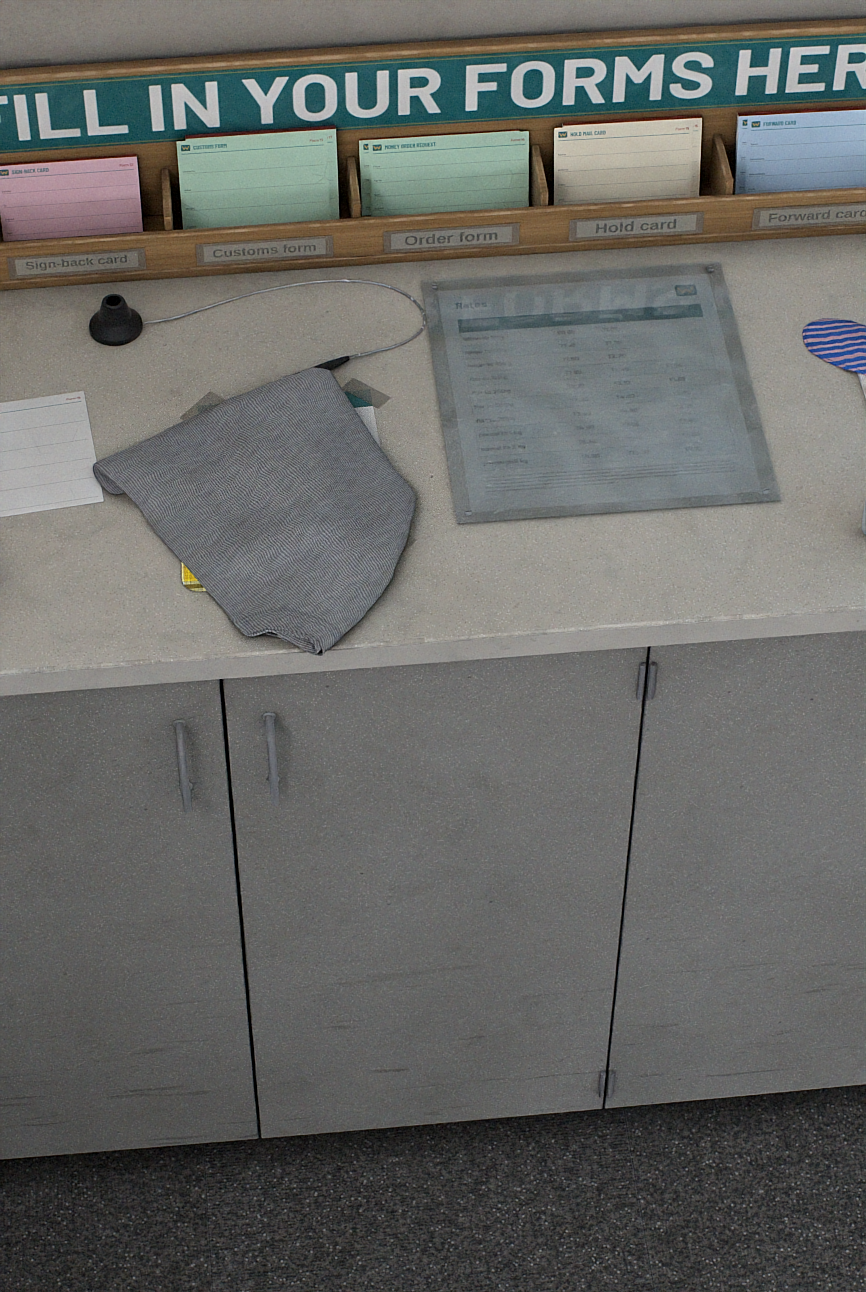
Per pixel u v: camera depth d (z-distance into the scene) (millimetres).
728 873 2904
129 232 2824
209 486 2601
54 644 2489
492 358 2727
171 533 2569
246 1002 2994
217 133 2769
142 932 2875
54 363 2720
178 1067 3077
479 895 2887
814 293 2792
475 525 2585
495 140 2806
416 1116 3208
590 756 2729
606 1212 3267
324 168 2795
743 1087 3236
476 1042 3101
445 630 2503
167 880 2811
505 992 3030
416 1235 3246
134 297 2782
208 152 2771
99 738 2630
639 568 2552
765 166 2848
